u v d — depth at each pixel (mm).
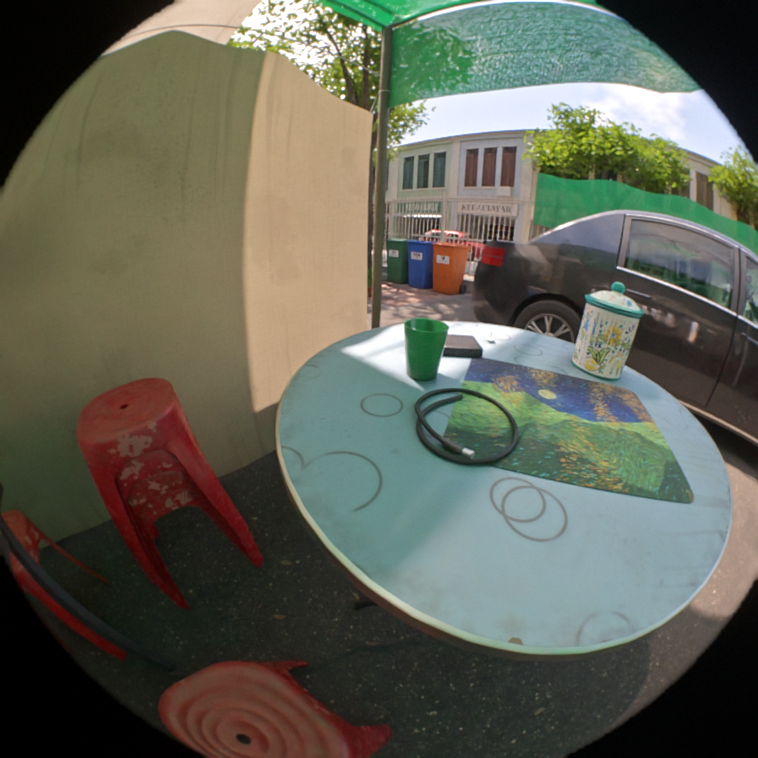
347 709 428
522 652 131
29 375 474
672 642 362
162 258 718
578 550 201
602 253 1614
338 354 572
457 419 386
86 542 666
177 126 567
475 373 517
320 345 1264
